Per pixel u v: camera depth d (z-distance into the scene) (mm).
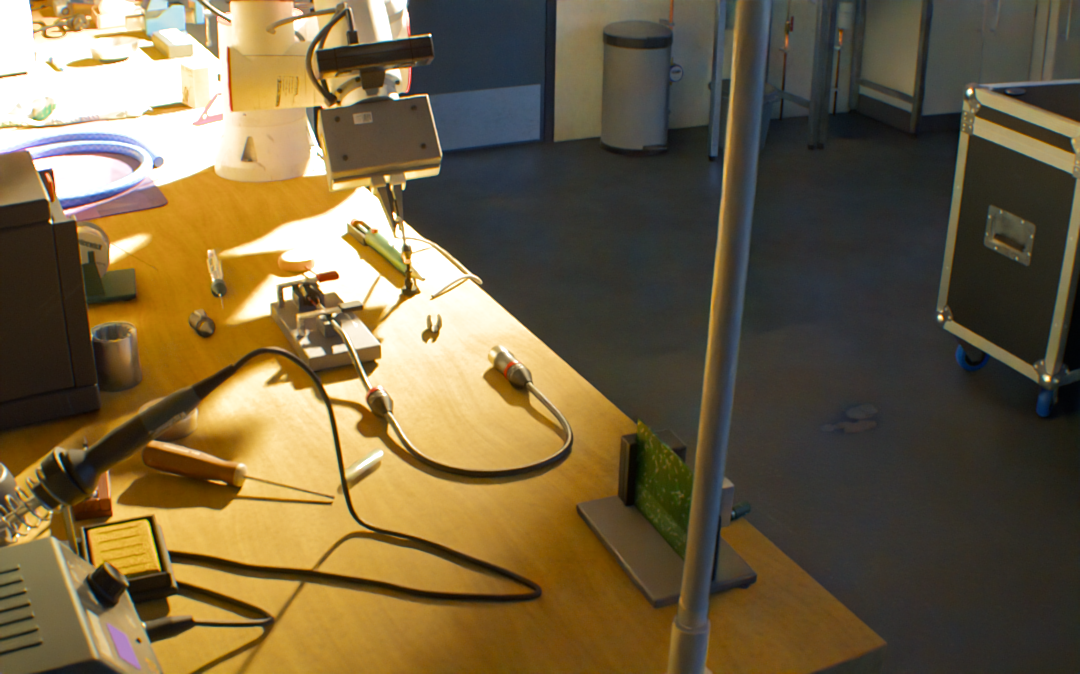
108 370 1064
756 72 552
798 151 5095
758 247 4030
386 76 1322
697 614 686
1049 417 2973
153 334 1186
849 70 5678
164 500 914
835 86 5630
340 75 1259
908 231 4221
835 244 4077
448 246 3985
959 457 2792
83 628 620
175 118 1946
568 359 3242
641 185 4605
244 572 834
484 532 888
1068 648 2135
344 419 1038
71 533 787
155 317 1223
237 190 1599
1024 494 2639
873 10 5491
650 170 4782
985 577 2354
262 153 1622
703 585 678
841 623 792
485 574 841
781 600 816
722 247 593
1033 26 5469
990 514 2566
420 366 1132
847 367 3223
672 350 3302
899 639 2182
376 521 898
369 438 1010
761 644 773
